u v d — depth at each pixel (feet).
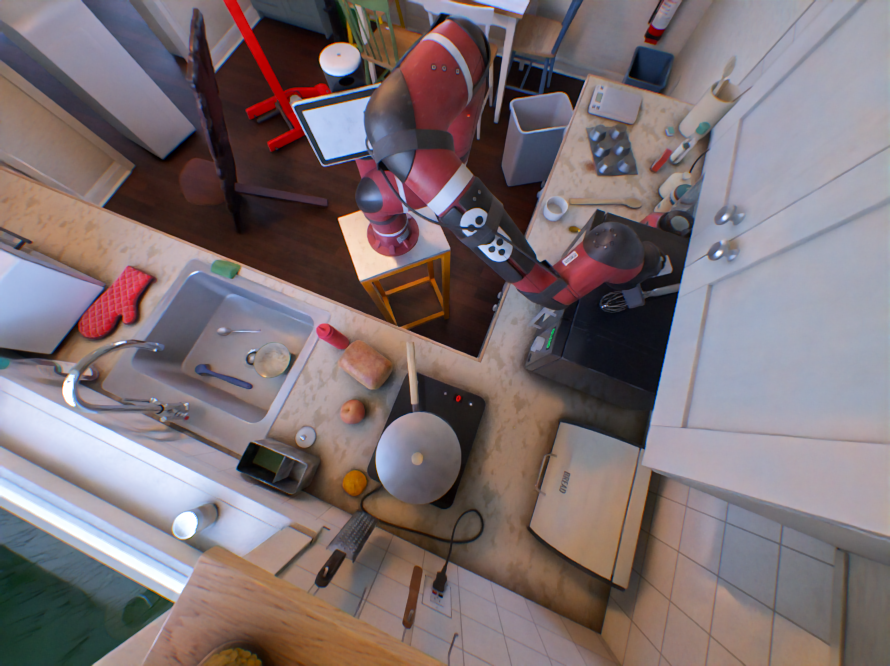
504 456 3.182
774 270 1.311
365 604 1.927
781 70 1.742
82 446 2.500
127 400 2.927
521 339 3.526
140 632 1.265
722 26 5.455
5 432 2.531
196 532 2.179
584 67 8.418
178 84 8.636
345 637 0.888
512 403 3.329
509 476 3.130
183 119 7.703
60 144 6.556
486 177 7.754
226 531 2.332
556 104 6.560
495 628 2.229
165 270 3.770
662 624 2.238
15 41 5.887
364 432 3.248
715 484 1.171
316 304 3.646
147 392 3.357
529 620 2.513
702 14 6.709
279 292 3.684
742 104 1.996
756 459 1.060
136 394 3.352
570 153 4.256
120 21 9.351
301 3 8.452
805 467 0.915
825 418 0.935
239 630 0.893
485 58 1.447
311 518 2.598
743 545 1.921
